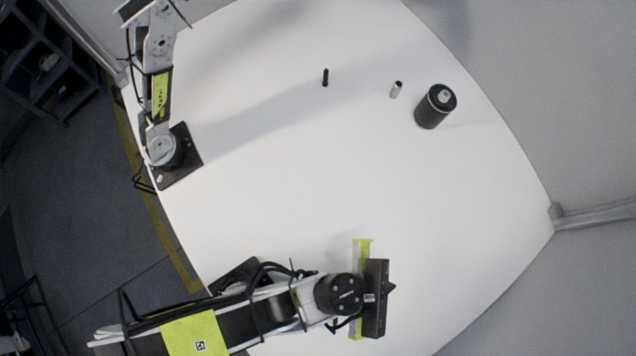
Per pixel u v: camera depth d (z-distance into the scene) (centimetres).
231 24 78.4
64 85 157.7
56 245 148.7
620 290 24.8
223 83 73.7
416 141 70.5
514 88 61.9
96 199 156.9
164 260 150.0
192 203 66.7
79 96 158.9
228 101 72.5
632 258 26.6
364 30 77.9
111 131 167.2
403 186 68.0
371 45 76.7
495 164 69.5
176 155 63.1
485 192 67.8
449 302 61.9
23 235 148.7
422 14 77.1
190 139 68.6
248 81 73.7
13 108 136.4
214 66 74.9
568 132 50.7
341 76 74.2
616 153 37.0
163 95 45.3
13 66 86.6
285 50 76.0
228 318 32.7
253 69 74.6
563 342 29.6
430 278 63.3
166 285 146.8
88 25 51.7
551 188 65.0
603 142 40.3
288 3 80.2
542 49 46.0
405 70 75.0
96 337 24.2
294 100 72.5
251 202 66.9
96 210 155.3
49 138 166.8
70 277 144.3
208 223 65.8
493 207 67.0
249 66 74.8
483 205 67.1
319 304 35.6
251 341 33.1
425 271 63.7
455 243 65.1
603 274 32.9
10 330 124.4
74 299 140.9
